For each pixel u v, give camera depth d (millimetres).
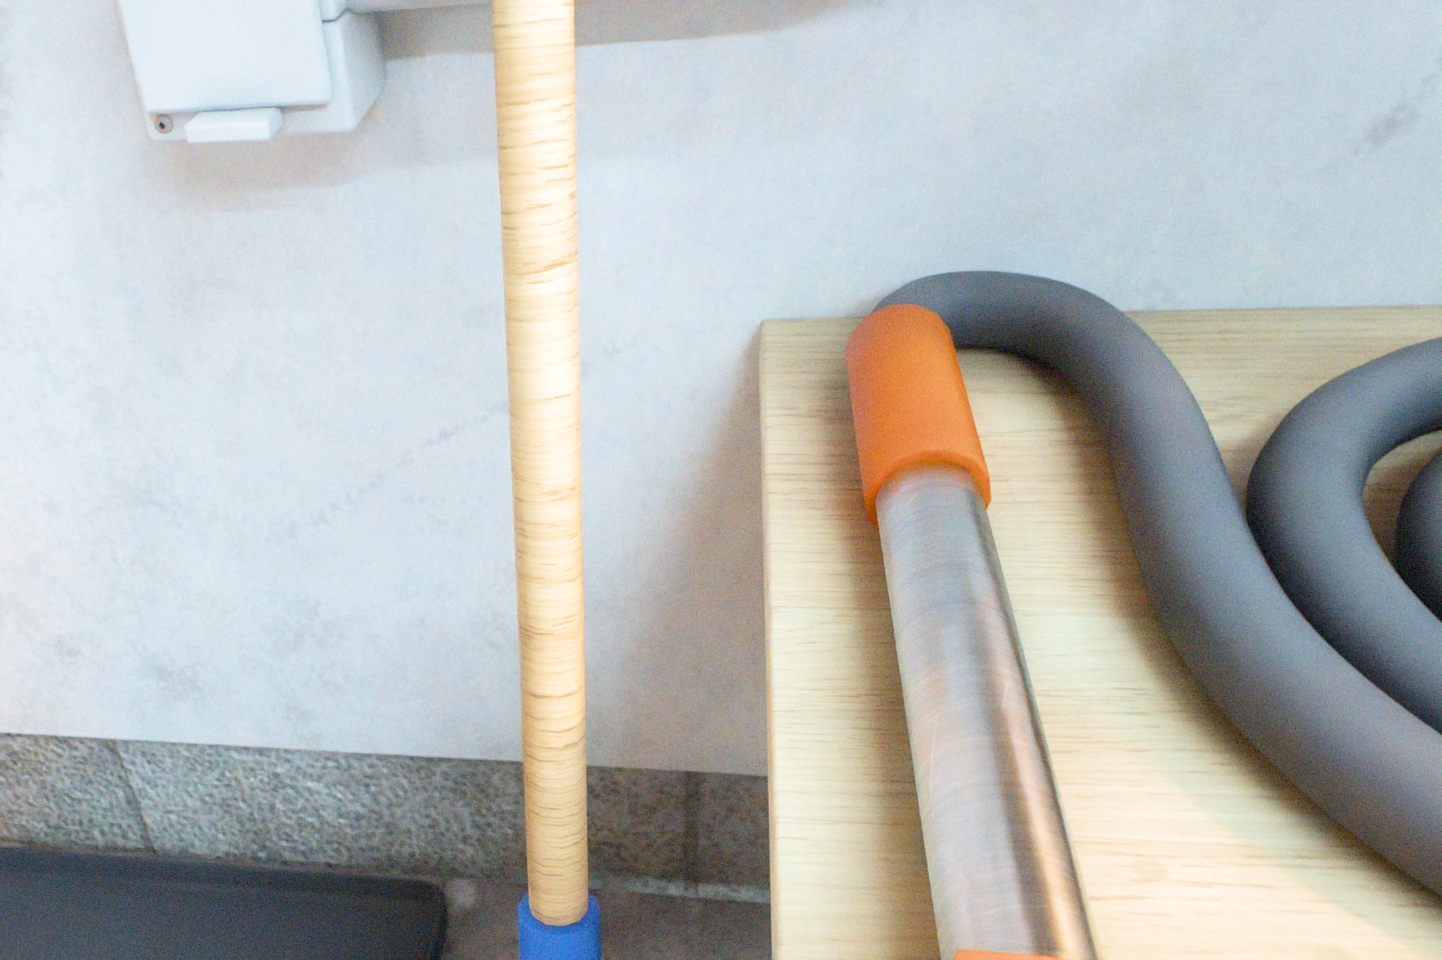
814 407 521
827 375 541
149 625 801
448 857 897
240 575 759
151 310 655
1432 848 295
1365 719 314
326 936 878
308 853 926
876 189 546
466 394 650
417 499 698
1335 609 352
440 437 670
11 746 914
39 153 612
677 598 706
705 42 523
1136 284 550
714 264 581
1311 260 530
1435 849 294
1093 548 428
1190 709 365
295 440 689
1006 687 330
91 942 898
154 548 759
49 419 713
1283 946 301
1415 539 376
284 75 489
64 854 937
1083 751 357
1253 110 499
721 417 630
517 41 360
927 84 516
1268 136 504
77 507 750
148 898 924
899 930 317
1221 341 524
